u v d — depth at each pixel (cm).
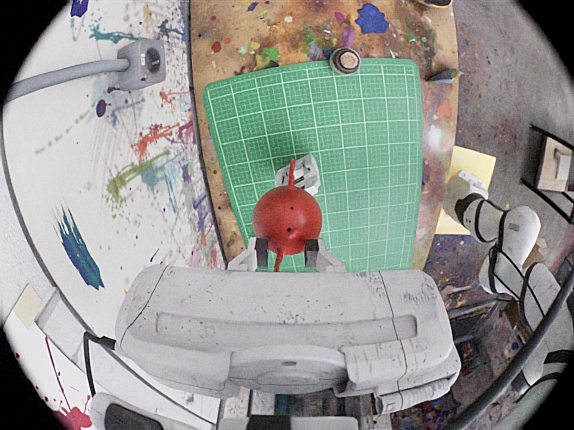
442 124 43.0
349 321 11.5
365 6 31.2
